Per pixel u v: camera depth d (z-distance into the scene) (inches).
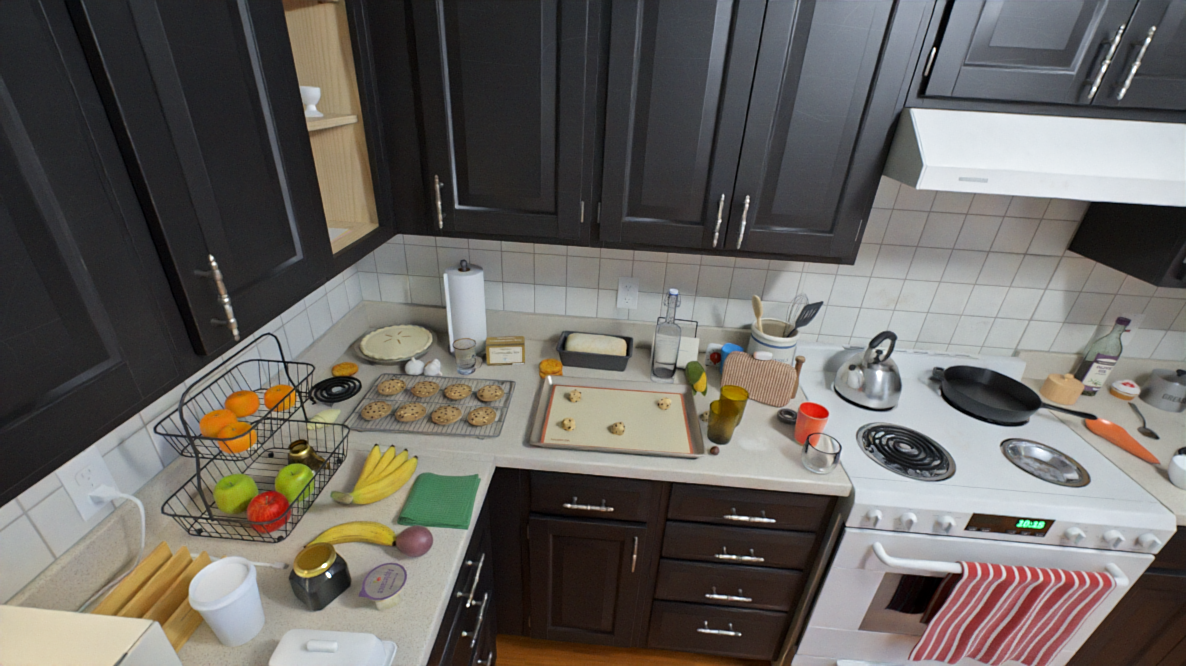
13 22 18.61
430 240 66.52
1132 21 40.41
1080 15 40.56
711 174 48.10
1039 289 64.03
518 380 62.37
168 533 40.31
